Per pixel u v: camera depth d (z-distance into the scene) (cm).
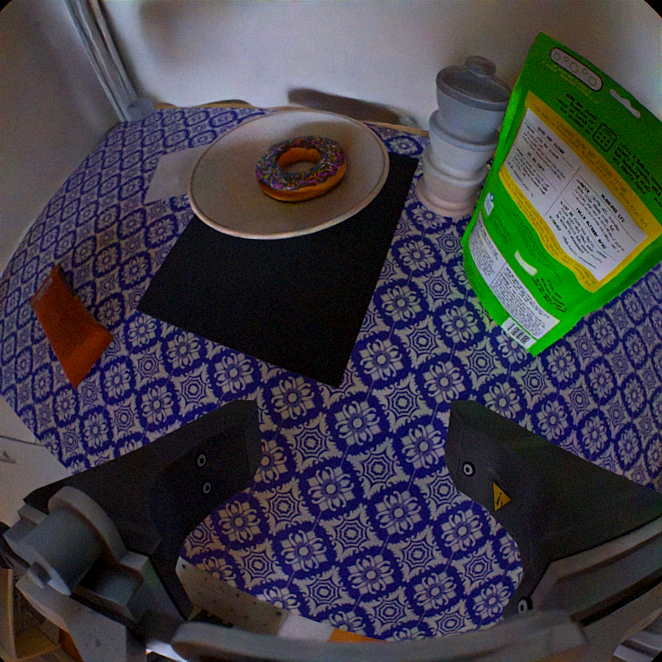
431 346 30.1
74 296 32.2
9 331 33.9
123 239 37.5
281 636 39.0
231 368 30.3
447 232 34.8
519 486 7.4
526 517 6.9
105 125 49.8
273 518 25.2
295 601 22.1
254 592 22.5
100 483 6.3
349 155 36.6
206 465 9.1
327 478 26.3
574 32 17.3
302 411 28.5
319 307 31.6
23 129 31.2
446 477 25.6
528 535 6.5
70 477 6.2
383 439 27.3
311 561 23.6
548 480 6.3
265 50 36.3
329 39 32.5
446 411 27.8
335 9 27.5
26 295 36.0
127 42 36.8
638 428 24.8
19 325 34.1
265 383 29.6
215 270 34.0
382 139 41.5
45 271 37.2
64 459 27.2
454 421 10.9
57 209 42.5
